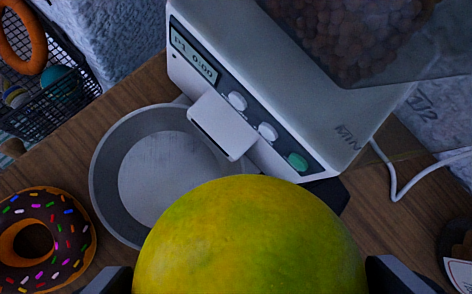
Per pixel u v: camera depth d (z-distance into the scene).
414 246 0.372
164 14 0.497
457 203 0.403
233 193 0.078
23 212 0.243
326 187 0.322
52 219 0.242
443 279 0.373
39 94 0.451
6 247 0.246
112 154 0.274
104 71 0.495
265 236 0.066
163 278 0.067
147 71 0.332
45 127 0.541
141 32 0.487
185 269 0.065
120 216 0.268
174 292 0.064
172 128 0.309
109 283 0.075
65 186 0.287
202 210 0.075
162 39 0.564
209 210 0.074
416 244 0.373
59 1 0.342
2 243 0.243
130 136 0.286
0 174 0.276
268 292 0.060
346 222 0.355
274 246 0.065
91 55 0.447
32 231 0.273
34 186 0.281
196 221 0.072
